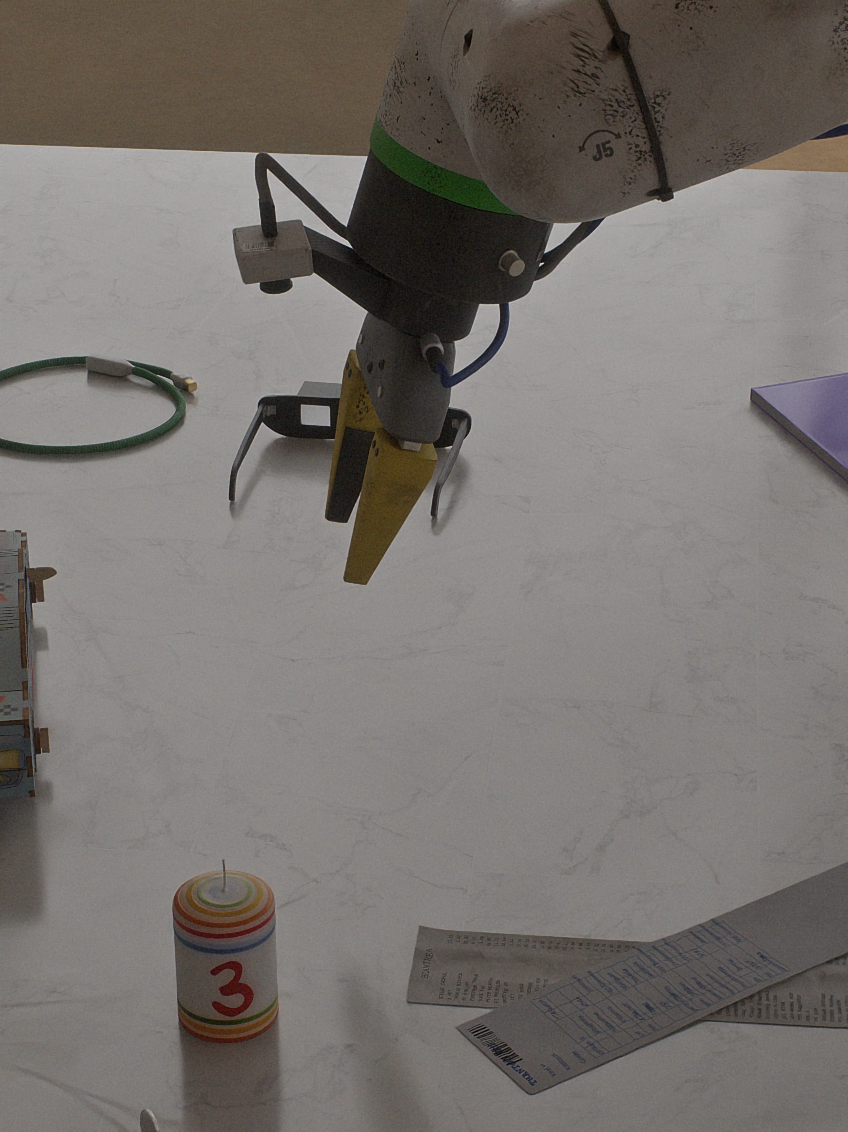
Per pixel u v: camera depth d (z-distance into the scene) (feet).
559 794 4.965
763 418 6.460
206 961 4.226
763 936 4.559
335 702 5.265
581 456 6.271
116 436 6.375
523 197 3.810
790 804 4.933
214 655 5.433
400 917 4.616
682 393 6.593
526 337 6.912
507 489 6.115
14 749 4.791
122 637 5.500
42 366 6.726
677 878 4.720
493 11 3.874
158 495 6.091
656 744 5.122
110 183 7.971
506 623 5.550
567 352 6.823
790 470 6.201
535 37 3.766
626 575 5.739
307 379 6.674
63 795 4.965
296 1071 4.242
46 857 4.783
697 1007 4.377
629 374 6.698
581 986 4.429
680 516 5.990
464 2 3.978
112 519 5.982
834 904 4.643
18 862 4.769
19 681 4.882
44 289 7.215
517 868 4.749
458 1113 4.150
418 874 4.733
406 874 4.733
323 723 5.194
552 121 3.742
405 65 4.240
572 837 4.837
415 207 4.283
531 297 7.157
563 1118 4.139
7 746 4.788
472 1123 4.129
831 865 4.755
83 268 7.353
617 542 5.877
